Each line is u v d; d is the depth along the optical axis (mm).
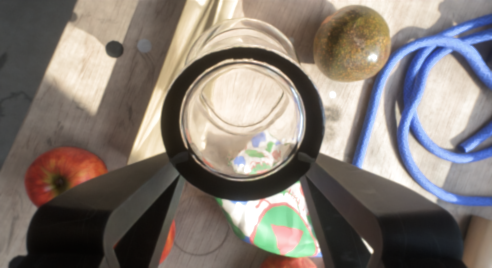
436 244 69
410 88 342
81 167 254
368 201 80
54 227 71
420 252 70
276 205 283
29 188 246
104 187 87
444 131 363
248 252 332
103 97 306
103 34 304
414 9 353
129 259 103
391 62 338
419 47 340
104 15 304
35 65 1100
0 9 1082
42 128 299
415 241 69
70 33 300
